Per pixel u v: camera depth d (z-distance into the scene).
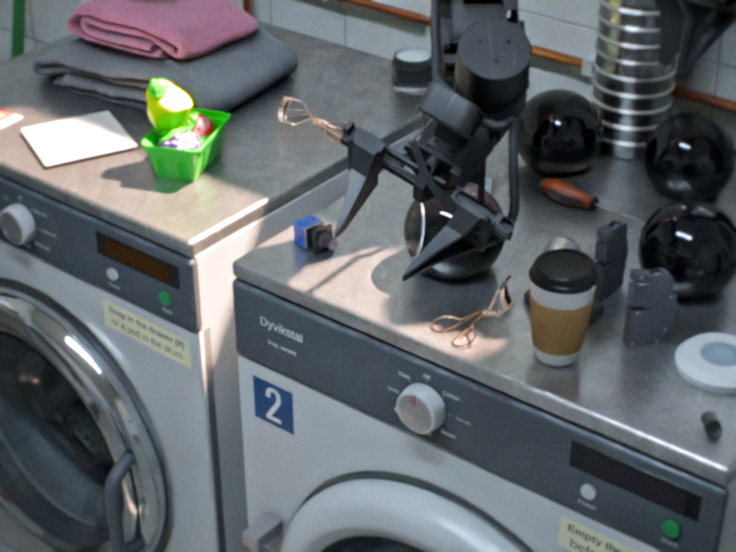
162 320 1.684
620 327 1.439
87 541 1.964
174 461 1.797
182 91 1.723
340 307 1.474
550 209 1.656
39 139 1.804
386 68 2.019
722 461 1.250
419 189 1.201
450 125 1.132
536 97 1.712
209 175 1.730
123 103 1.905
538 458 1.379
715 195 1.665
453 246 1.212
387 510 1.498
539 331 1.359
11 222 1.760
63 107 1.905
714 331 1.433
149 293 1.671
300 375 1.556
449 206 1.197
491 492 1.447
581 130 1.682
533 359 1.390
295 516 1.633
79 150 1.776
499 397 1.379
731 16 1.365
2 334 1.892
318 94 1.940
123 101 1.904
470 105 1.130
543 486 1.390
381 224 1.624
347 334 1.480
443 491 1.507
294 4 2.206
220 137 1.758
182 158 1.690
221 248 1.634
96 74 1.921
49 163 1.744
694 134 1.626
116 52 1.933
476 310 1.467
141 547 1.847
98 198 1.678
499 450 1.408
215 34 1.886
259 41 1.956
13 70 2.018
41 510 2.033
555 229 1.615
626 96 1.721
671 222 1.449
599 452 1.323
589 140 1.689
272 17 2.248
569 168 1.704
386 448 1.523
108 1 1.920
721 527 1.278
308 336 1.520
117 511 1.773
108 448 1.801
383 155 1.215
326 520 1.566
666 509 1.301
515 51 1.172
